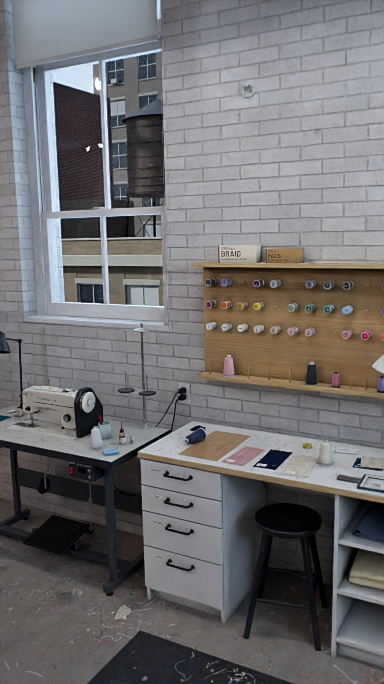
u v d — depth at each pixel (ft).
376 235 9.210
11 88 12.236
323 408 10.063
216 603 9.449
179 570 9.696
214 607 9.570
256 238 10.154
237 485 9.602
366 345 9.397
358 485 8.164
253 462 9.151
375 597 8.286
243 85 9.746
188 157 10.518
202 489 9.233
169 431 11.182
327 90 9.213
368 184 9.147
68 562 11.407
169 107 10.540
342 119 9.176
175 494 9.492
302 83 9.377
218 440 10.142
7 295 13.123
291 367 10.055
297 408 10.287
